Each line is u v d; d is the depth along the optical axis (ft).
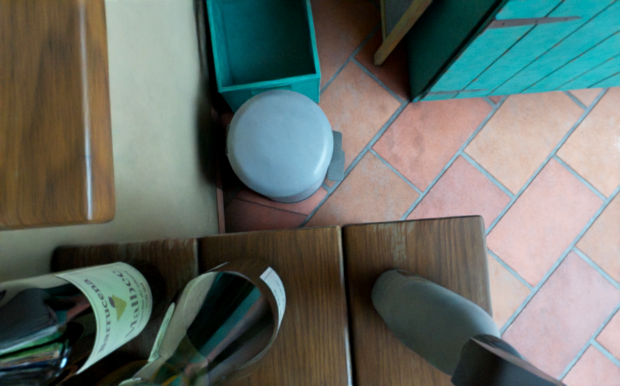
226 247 1.470
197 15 3.925
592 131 4.470
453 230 1.473
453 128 4.471
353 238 1.471
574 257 4.410
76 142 0.495
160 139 2.680
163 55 2.860
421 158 4.456
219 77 3.695
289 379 1.449
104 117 0.540
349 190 4.440
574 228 4.423
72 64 0.499
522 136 4.468
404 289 1.112
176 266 1.467
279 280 1.348
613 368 4.357
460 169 4.452
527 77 3.682
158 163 2.612
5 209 0.491
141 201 2.306
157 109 2.665
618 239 4.418
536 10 2.428
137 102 2.352
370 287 1.464
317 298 1.462
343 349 1.454
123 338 1.148
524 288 4.395
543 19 2.537
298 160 3.185
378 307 1.291
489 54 3.061
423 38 3.869
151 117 2.550
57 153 0.494
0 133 0.496
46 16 0.502
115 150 2.038
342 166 4.306
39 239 1.423
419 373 1.450
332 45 4.511
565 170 4.451
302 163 3.193
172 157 2.893
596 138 4.467
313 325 1.458
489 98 4.491
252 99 3.277
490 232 4.421
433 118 4.476
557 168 4.452
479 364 0.648
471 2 2.754
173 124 2.968
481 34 2.647
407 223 1.478
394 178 4.446
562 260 4.414
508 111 4.480
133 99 2.299
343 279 1.472
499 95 4.486
